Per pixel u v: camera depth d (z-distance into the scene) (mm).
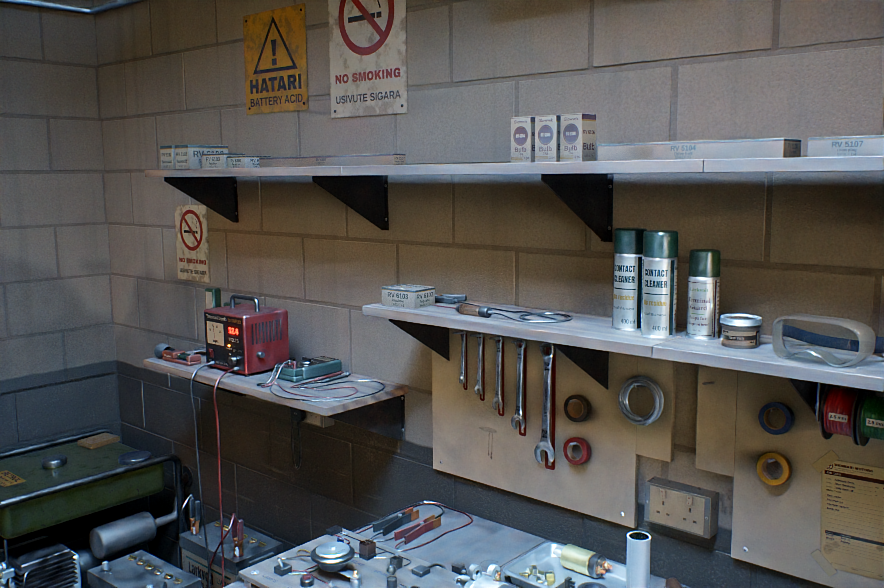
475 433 2147
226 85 2716
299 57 2461
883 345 1367
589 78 1844
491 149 2041
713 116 1670
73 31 3169
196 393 3030
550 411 1985
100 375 3362
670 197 1748
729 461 1705
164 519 3061
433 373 2221
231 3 2652
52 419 3230
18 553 2747
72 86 3184
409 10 2170
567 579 1762
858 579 1563
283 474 2738
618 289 1664
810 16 1532
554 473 1996
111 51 3166
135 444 3370
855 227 1519
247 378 2356
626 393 1818
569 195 1724
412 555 1969
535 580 1834
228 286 2834
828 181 1541
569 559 1865
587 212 1781
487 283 2092
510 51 1973
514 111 1988
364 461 2470
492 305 2005
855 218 1517
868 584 1552
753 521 1685
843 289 1544
